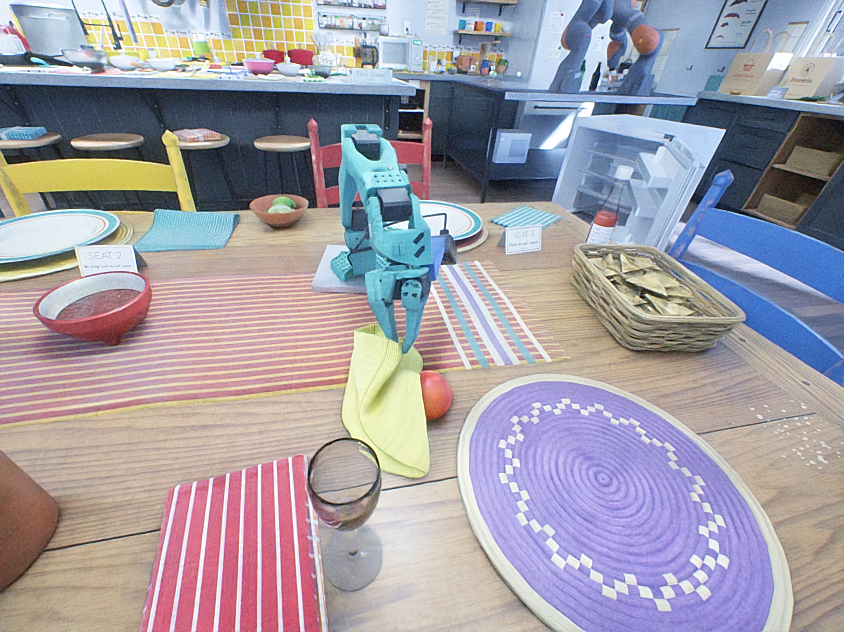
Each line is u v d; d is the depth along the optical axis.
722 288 0.786
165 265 0.678
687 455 0.386
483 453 0.379
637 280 0.594
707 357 0.527
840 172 2.499
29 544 0.281
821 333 1.868
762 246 0.722
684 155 1.472
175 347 0.495
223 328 0.533
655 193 1.695
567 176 2.374
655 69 4.453
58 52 2.271
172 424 0.397
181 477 0.349
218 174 2.476
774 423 0.433
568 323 0.581
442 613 0.273
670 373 0.497
